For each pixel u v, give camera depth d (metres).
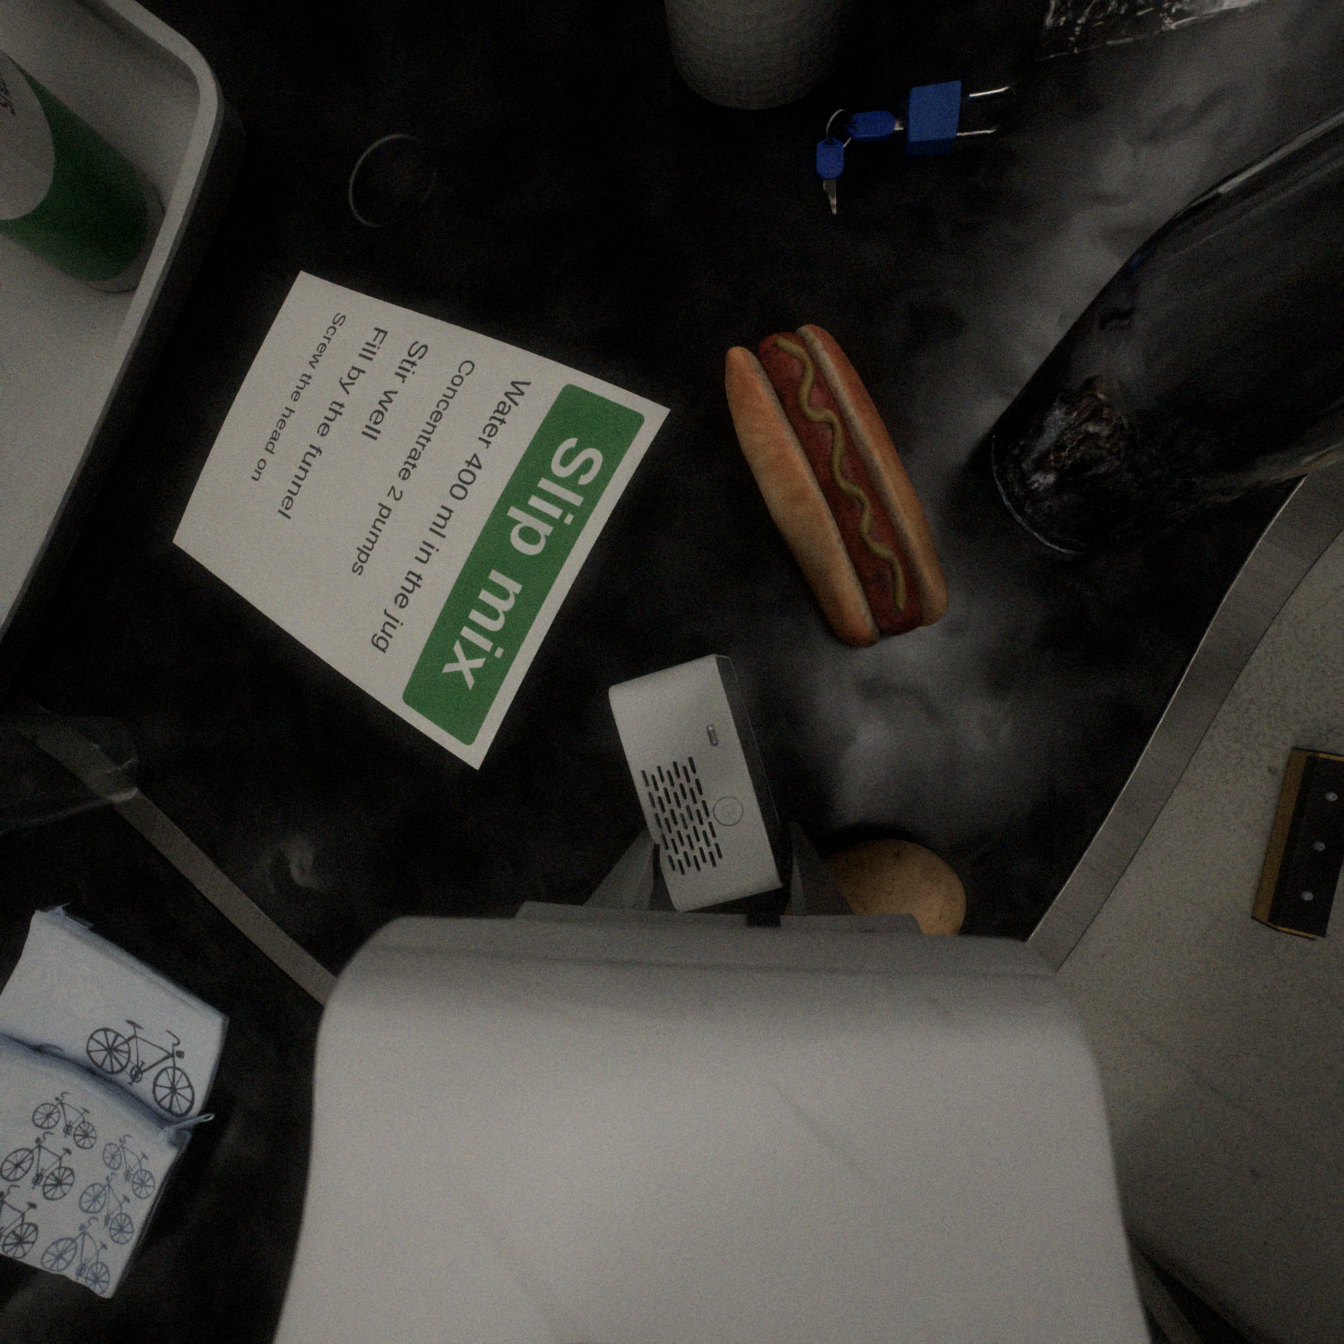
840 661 0.323
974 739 0.313
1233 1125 1.008
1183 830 1.015
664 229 0.333
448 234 0.356
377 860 0.368
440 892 0.361
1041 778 0.307
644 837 0.269
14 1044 0.413
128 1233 0.388
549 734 0.348
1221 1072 1.008
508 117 0.349
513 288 0.349
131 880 0.409
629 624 0.340
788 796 0.328
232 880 0.393
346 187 0.369
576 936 0.054
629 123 0.336
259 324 0.382
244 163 0.379
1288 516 0.281
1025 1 0.299
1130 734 0.298
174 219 0.359
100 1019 0.406
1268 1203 1.005
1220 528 0.286
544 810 0.349
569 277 0.343
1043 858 0.307
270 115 0.378
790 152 0.320
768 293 0.325
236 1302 0.397
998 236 0.302
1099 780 0.301
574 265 0.342
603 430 0.340
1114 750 0.299
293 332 0.376
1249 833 0.994
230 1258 0.399
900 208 0.311
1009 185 0.300
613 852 0.343
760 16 0.274
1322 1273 1.000
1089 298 0.295
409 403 0.360
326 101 0.370
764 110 0.322
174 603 0.396
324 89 0.370
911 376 0.314
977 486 0.310
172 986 0.394
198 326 0.391
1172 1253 1.031
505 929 0.055
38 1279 0.421
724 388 0.330
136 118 0.389
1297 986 0.987
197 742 0.393
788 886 0.329
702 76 0.311
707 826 0.264
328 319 0.371
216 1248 0.400
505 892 0.354
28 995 0.410
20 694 0.424
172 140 0.386
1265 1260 1.010
